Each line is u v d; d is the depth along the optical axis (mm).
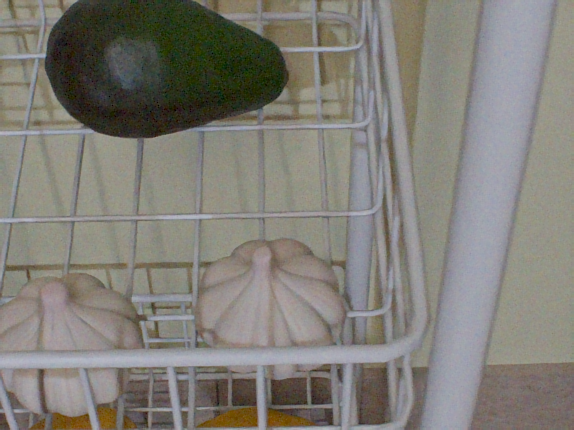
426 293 373
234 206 756
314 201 755
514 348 879
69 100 506
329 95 688
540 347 879
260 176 525
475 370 342
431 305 837
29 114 552
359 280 755
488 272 308
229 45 513
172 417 920
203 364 357
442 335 333
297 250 452
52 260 791
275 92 529
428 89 686
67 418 748
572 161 733
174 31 499
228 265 448
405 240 387
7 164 723
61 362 356
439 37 658
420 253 382
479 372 345
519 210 766
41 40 585
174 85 500
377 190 500
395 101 426
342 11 643
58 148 714
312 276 445
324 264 452
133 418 920
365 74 566
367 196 698
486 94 264
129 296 483
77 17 501
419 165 733
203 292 448
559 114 703
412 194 398
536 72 258
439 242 787
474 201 289
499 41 251
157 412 915
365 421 931
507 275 815
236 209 758
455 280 313
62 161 723
